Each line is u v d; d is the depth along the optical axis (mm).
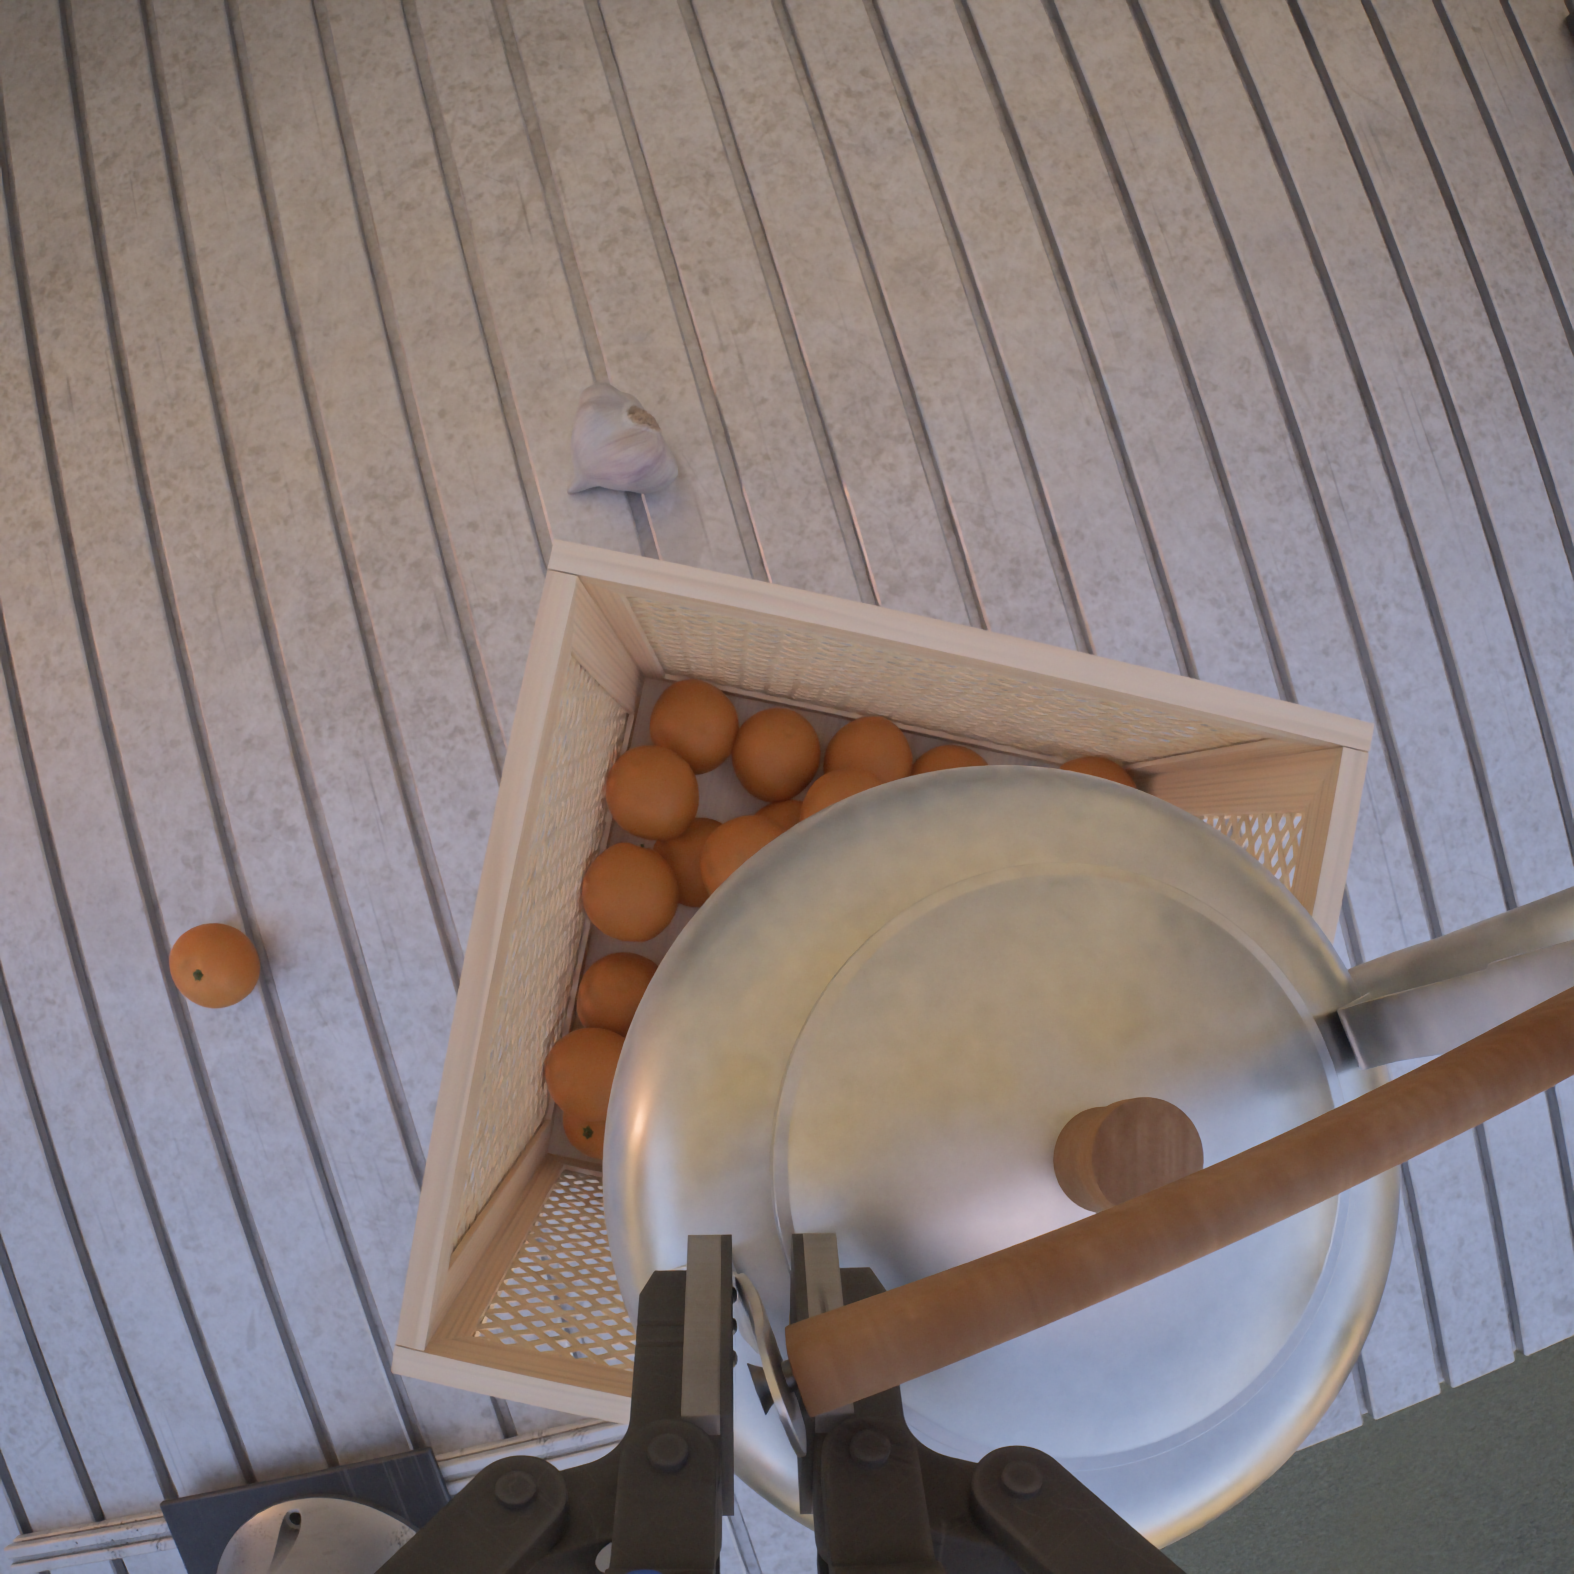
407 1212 723
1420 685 750
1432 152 760
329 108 728
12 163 719
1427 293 754
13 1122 713
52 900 716
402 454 728
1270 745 481
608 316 733
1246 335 749
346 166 729
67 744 718
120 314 721
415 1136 735
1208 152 749
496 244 731
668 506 733
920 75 743
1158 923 269
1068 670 438
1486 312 768
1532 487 755
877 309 752
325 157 727
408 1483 695
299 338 738
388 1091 725
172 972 676
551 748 477
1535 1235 750
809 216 739
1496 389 755
